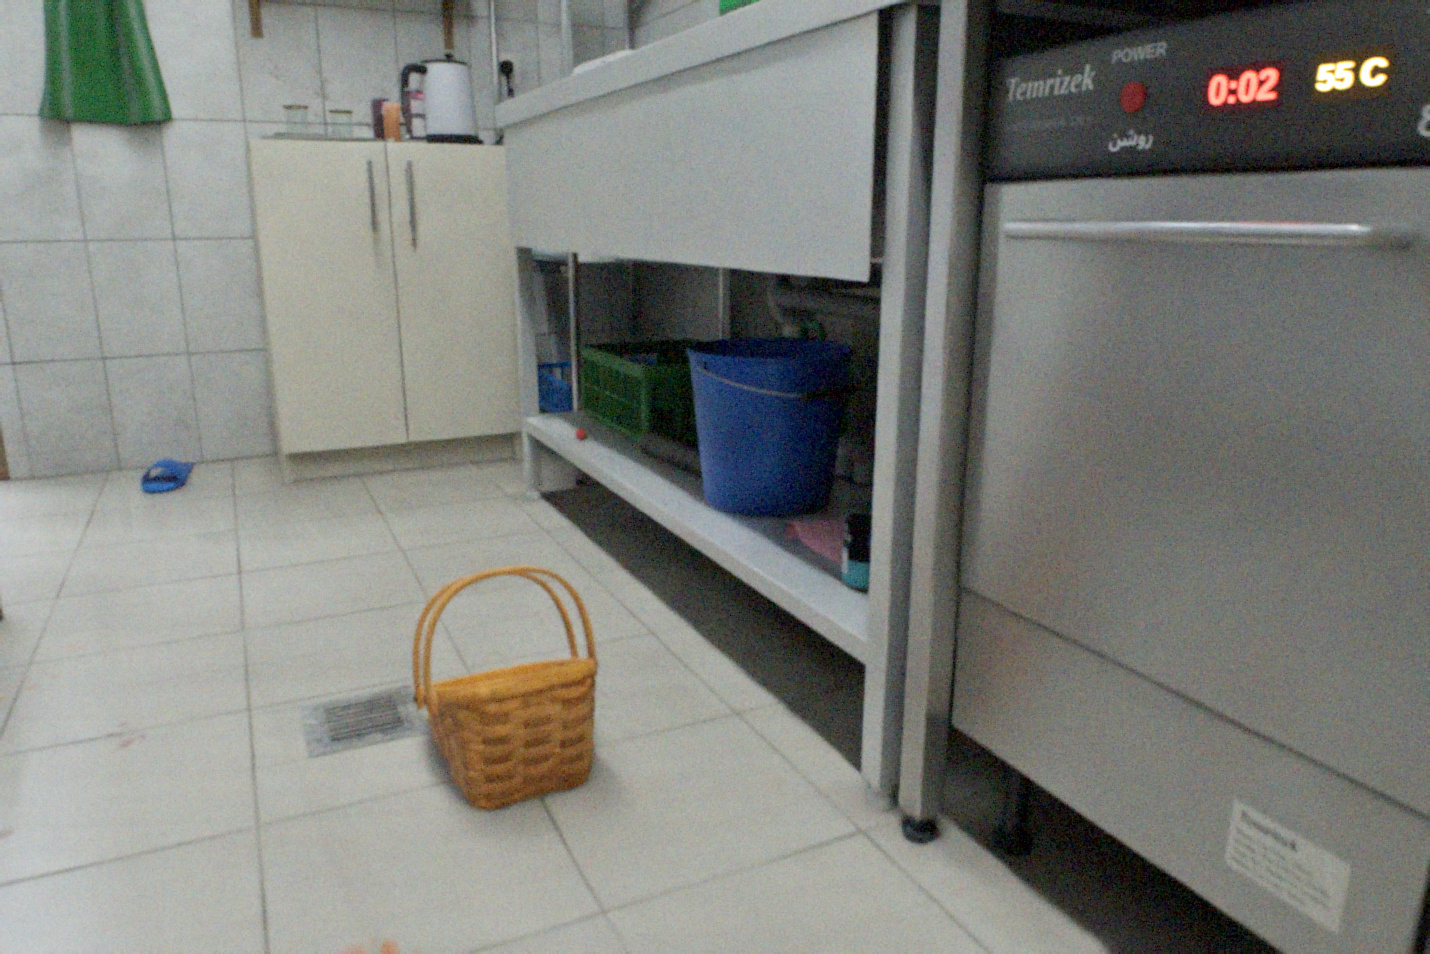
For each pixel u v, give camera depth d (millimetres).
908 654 1044
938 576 996
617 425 2143
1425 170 571
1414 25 566
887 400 1025
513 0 2833
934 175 921
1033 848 1068
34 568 1915
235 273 2680
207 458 2754
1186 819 784
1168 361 746
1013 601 930
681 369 2006
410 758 1247
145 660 1518
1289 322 656
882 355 1024
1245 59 662
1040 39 1019
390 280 2505
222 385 2729
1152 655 790
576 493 2440
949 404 952
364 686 1438
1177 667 769
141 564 1938
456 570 1909
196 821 1113
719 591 1805
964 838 1086
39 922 949
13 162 2407
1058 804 1148
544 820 1119
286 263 2390
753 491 1555
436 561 1959
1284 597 681
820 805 1148
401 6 2709
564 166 1820
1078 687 875
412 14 2726
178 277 2624
